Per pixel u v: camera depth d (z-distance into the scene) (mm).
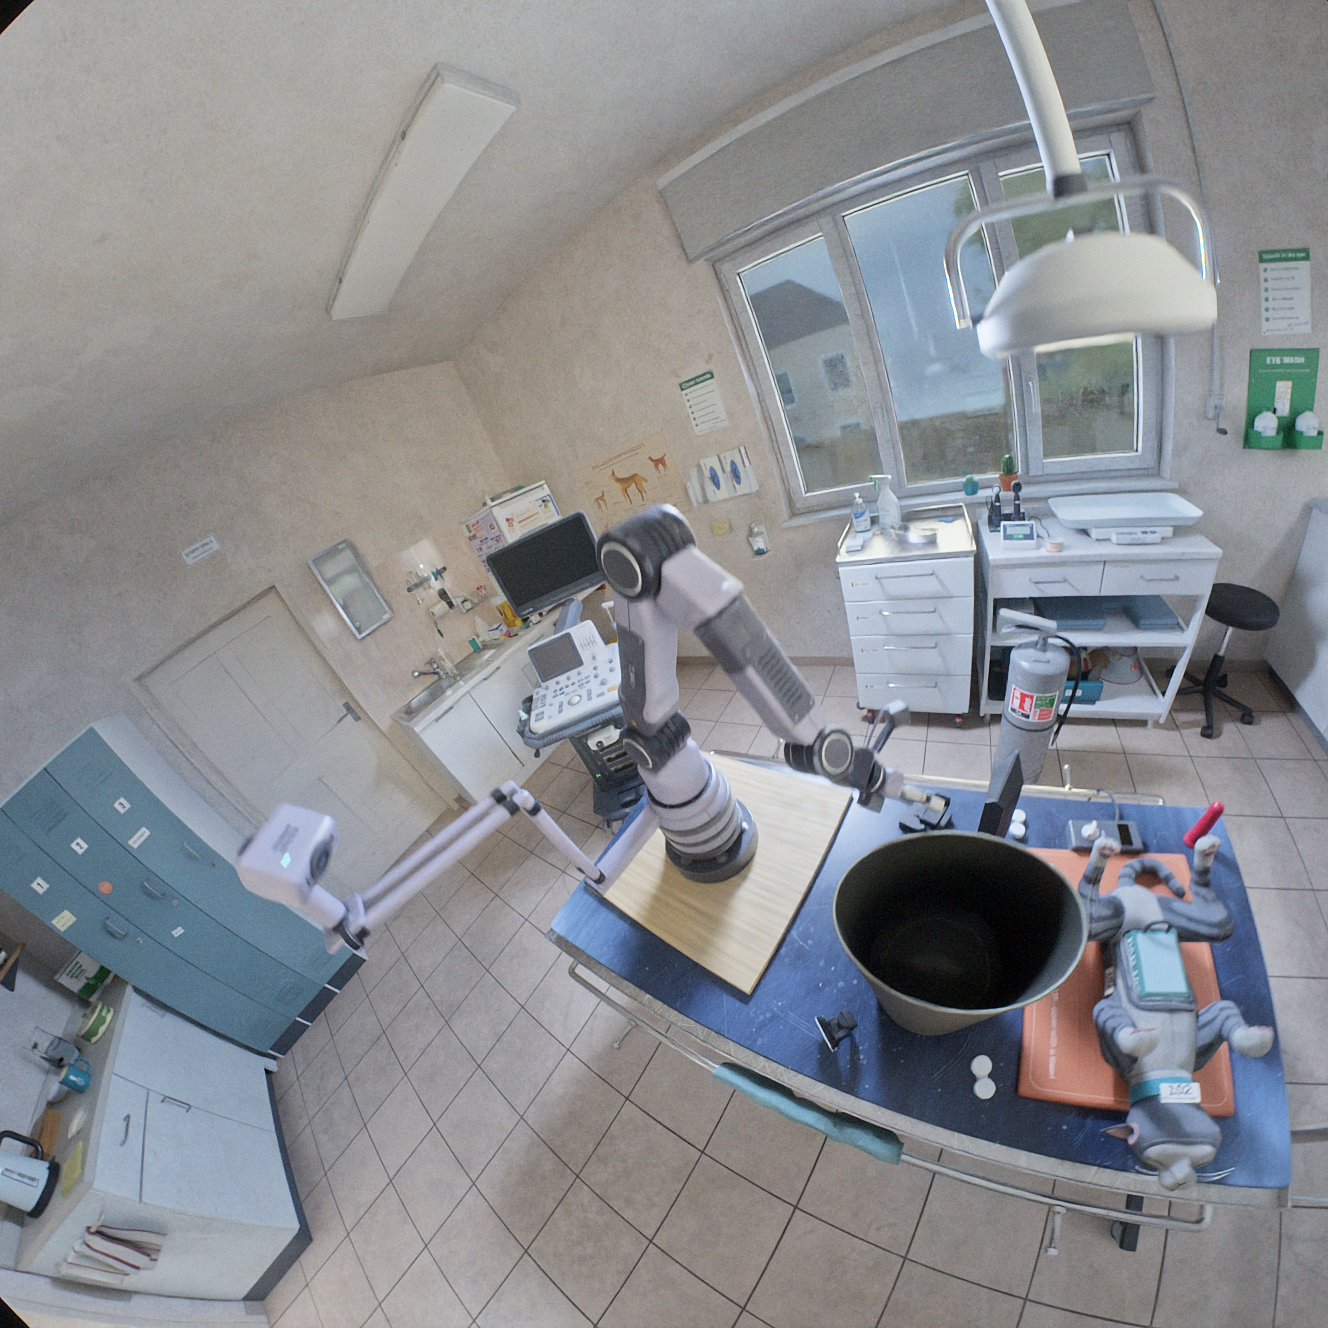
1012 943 374
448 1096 993
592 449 2347
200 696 1427
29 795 534
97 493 875
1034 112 103
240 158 351
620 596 424
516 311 1919
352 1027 1291
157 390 818
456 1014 1297
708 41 538
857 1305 320
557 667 1780
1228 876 321
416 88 443
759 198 1076
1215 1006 187
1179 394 776
